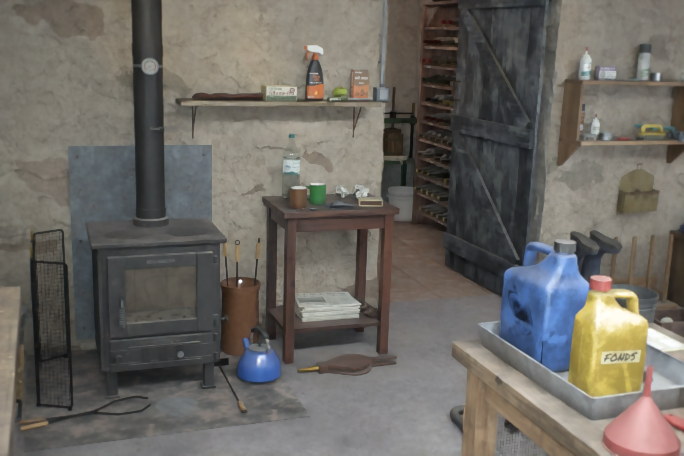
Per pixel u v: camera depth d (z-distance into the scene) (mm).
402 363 4088
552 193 4818
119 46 3867
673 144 4963
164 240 3478
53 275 4002
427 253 6221
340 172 4365
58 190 3926
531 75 4781
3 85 3744
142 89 3580
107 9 3822
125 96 3933
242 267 4302
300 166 4283
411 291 5267
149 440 3238
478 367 1969
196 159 4080
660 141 4722
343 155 4355
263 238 4301
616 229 5020
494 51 5130
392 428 3402
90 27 3810
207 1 3962
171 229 3670
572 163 4815
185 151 4054
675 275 5161
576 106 4582
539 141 4819
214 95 3932
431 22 6844
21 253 3931
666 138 4848
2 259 3905
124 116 3952
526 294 1920
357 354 4071
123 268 3437
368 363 3963
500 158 5128
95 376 3809
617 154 4908
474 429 2045
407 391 3764
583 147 4819
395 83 7733
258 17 4056
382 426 3417
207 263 3549
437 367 4053
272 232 4218
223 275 4280
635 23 4757
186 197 4105
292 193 3922
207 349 3638
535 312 1887
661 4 4782
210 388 3719
